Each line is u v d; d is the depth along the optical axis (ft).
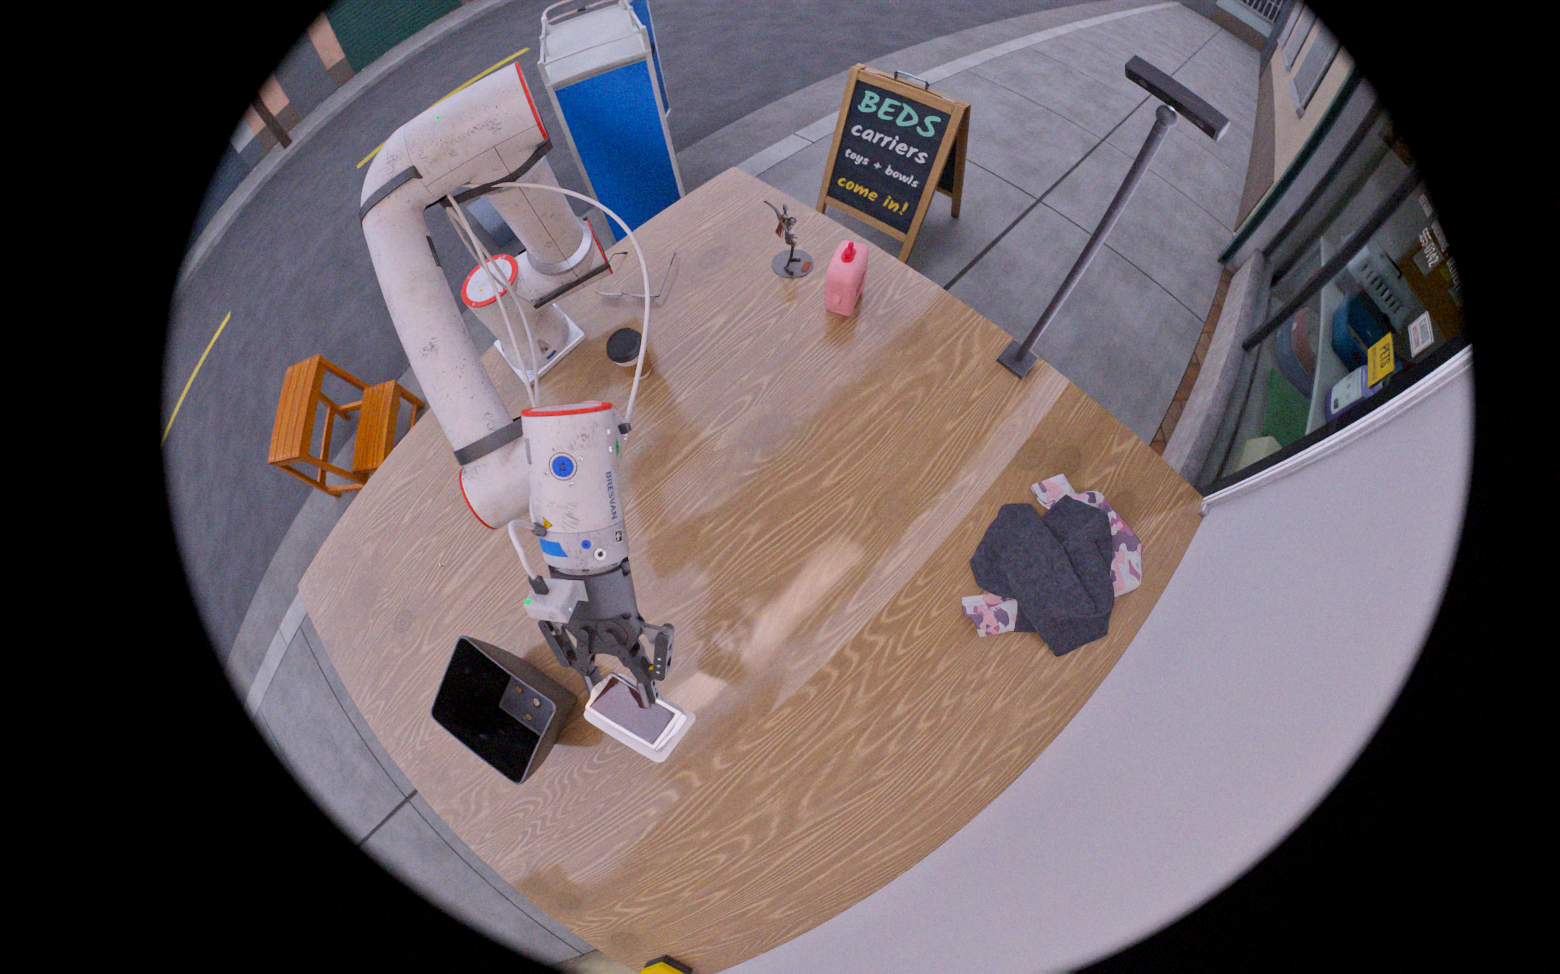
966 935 0.983
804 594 2.531
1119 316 6.558
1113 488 2.741
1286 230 5.394
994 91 8.943
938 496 2.738
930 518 2.690
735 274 3.310
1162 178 8.084
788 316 3.178
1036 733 2.179
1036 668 2.340
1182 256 7.157
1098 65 10.298
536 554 2.571
